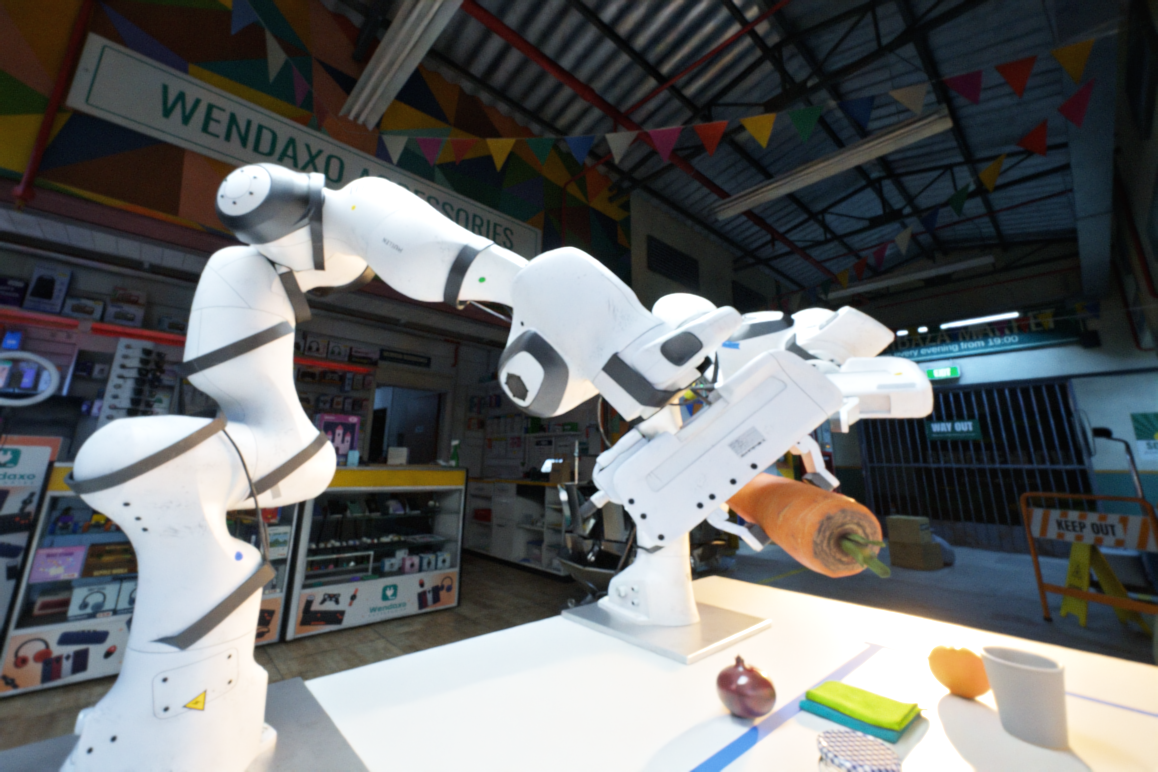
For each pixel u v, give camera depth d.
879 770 0.397
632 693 0.685
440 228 0.525
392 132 3.333
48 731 1.718
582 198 4.619
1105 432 4.097
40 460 2.332
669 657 0.812
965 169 5.031
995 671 0.608
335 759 0.497
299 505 2.726
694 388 0.628
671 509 0.362
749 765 0.524
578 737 0.571
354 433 3.146
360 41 3.128
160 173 2.399
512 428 5.622
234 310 0.543
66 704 1.906
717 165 5.016
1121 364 5.701
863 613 1.096
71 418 3.513
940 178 5.308
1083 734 0.602
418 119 3.498
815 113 2.438
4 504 2.232
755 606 1.133
